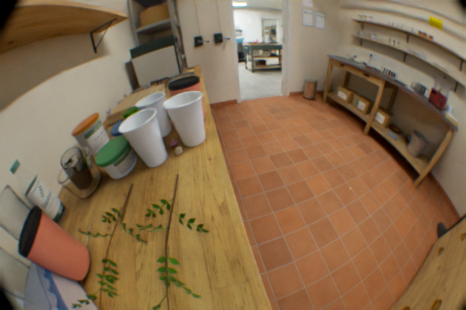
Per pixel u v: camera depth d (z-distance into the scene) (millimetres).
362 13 1190
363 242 796
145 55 821
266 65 4319
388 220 848
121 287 132
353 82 2126
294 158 1501
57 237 93
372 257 689
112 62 661
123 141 301
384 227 819
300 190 1224
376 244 748
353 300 517
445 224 485
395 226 785
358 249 771
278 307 614
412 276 408
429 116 869
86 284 113
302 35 1926
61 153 302
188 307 128
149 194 263
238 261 176
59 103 282
